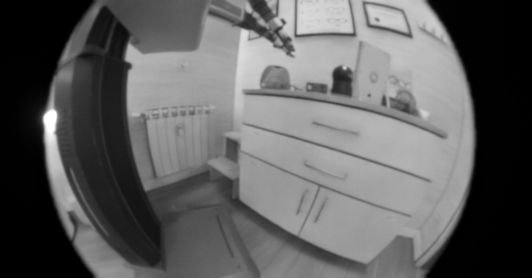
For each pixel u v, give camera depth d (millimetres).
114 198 154
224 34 1090
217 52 1118
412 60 337
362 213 392
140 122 765
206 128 1185
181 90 984
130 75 593
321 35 735
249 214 901
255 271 342
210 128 1220
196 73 1039
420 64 294
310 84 556
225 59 1216
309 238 580
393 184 304
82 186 74
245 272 313
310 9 695
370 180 371
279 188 664
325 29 692
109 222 119
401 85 420
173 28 226
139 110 740
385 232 303
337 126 438
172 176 1080
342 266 431
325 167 492
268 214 755
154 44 289
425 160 202
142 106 753
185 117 996
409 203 242
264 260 543
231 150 1355
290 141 581
